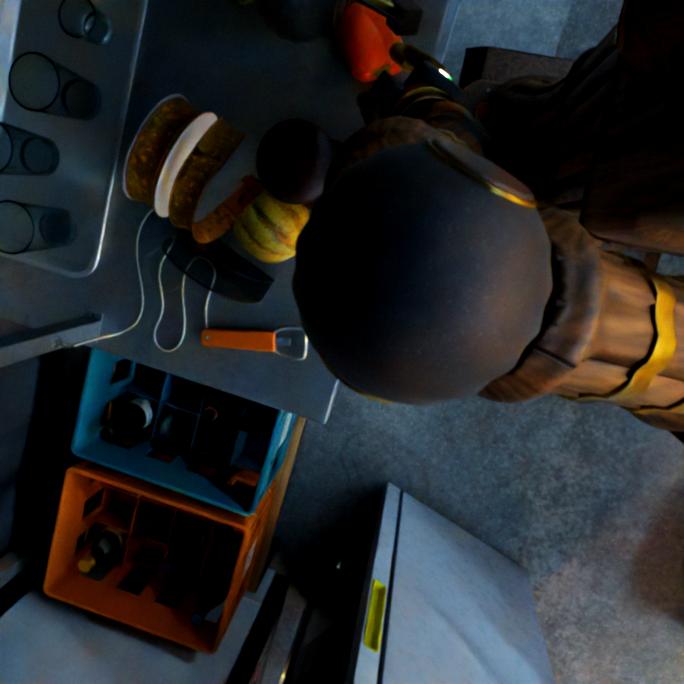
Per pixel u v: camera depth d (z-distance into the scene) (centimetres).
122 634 141.2
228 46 79.9
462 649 122.1
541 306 20.5
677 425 31.1
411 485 176.1
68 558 144.3
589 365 24.8
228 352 87.1
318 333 20.9
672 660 173.9
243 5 78.8
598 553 171.7
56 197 86.5
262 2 46.6
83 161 85.0
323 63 78.6
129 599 142.7
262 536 156.6
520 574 168.7
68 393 154.7
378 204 19.0
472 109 137.7
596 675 178.0
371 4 54.0
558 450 168.3
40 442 148.1
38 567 167.1
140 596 144.6
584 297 22.1
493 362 20.2
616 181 54.1
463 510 175.2
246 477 150.3
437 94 53.2
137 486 131.4
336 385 86.4
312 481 180.3
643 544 169.4
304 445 178.7
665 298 26.0
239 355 87.0
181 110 71.7
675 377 27.7
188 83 81.4
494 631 134.8
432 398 21.2
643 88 51.9
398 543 146.1
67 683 124.9
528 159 117.7
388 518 154.8
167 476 132.0
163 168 69.6
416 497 176.5
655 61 45.1
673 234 50.7
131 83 80.5
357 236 19.1
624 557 170.8
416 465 174.9
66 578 143.6
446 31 135.7
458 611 133.9
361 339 19.7
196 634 138.1
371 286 18.8
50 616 140.5
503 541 175.0
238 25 79.3
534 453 169.4
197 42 80.4
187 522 146.5
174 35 80.6
